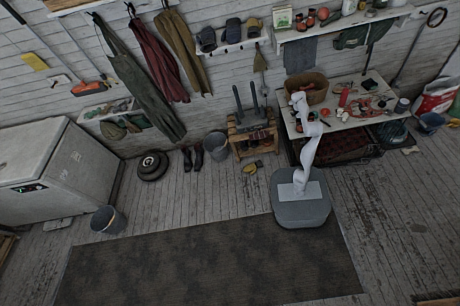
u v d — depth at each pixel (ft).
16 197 5.955
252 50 5.751
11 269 7.069
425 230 5.688
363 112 5.694
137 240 6.884
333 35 5.657
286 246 6.035
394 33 5.826
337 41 5.449
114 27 4.898
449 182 6.280
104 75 5.665
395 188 6.444
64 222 7.743
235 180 7.542
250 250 6.138
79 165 6.597
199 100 6.920
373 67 6.656
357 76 6.587
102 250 6.900
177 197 7.549
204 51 4.624
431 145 7.034
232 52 5.712
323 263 5.648
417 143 7.161
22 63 5.314
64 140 6.261
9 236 7.482
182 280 5.993
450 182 6.275
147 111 6.409
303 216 5.507
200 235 6.629
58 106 6.480
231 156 8.168
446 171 6.479
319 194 5.733
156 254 6.527
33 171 5.281
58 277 6.650
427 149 6.980
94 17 4.627
